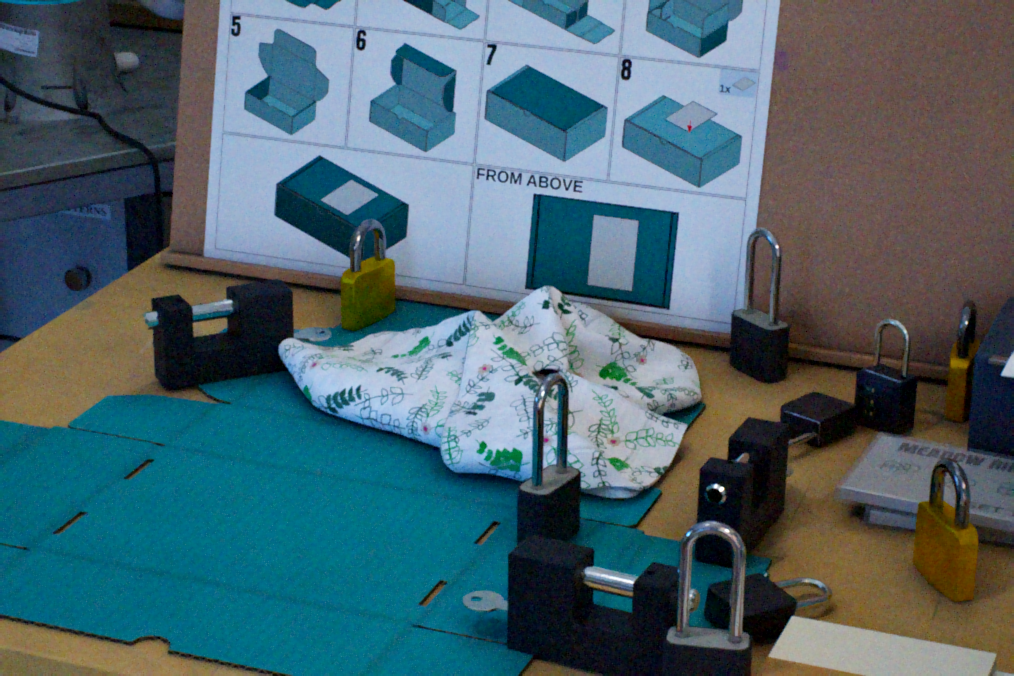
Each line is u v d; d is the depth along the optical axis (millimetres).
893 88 1607
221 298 1751
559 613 1241
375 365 1553
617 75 1672
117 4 2790
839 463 1494
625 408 1505
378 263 1694
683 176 1665
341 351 1629
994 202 1594
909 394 1526
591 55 1677
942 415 1566
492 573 1344
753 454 1378
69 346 1661
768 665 1215
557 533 1368
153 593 1317
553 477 1372
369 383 1527
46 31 2389
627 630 1233
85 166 2306
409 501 1429
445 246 1735
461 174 1723
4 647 1267
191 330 1575
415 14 1719
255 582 1330
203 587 1324
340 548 1370
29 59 2398
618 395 1510
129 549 1366
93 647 1266
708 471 1339
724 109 1649
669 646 1198
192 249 1809
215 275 1796
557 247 1705
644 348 1603
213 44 1780
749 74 1639
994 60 1581
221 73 1780
